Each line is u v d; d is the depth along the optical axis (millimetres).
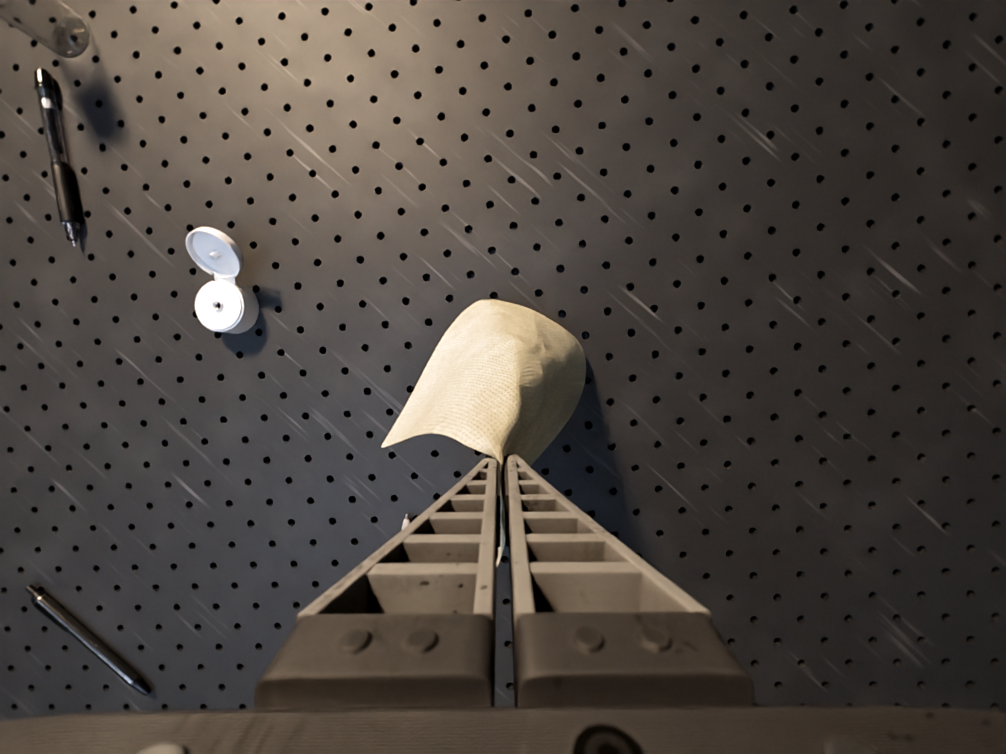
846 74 319
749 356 332
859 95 319
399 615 68
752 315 331
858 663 337
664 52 327
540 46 332
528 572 81
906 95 317
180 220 356
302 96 346
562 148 334
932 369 324
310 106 345
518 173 337
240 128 350
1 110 362
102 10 353
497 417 172
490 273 342
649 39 327
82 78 356
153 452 367
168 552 370
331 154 346
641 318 336
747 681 57
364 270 349
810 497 334
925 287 322
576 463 344
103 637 377
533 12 331
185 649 373
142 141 357
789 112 323
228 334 358
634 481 342
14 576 380
